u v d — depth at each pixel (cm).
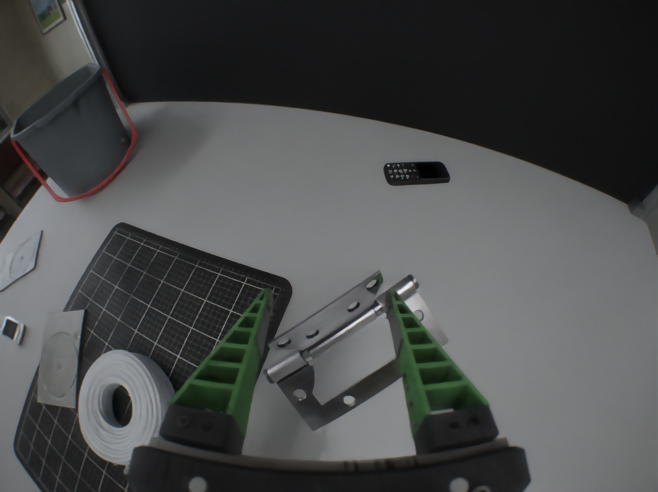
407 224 48.7
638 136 36.8
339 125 65.6
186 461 6.0
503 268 43.2
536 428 28.4
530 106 47.4
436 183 54.1
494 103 50.9
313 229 48.7
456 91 52.5
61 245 49.1
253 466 6.8
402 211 50.3
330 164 57.7
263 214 51.0
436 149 60.1
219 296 42.0
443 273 43.3
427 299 41.0
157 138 68.4
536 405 30.3
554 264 42.9
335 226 48.9
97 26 56.4
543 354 34.4
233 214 51.3
